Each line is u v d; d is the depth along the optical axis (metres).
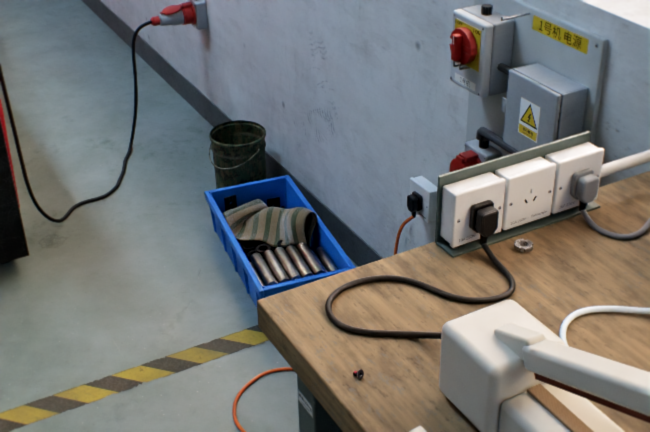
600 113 1.727
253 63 3.101
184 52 3.681
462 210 1.323
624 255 1.347
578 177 1.396
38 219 3.051
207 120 3.638
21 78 4.030
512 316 1.061
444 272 1.320
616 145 1.712
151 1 3.876
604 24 1.659
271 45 2.936
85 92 3.894
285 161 3.081
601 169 1.443
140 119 3.667
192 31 3.537
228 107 3.413
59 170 3.329
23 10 4.766
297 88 2.851
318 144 2.825
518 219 1.388
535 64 1.811
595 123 1.737
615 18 1.632
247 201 2.977
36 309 2.643
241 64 3.195
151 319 2.594
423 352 1.175
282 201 3.022
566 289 1.281
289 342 1.202
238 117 3.351
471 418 1.049
